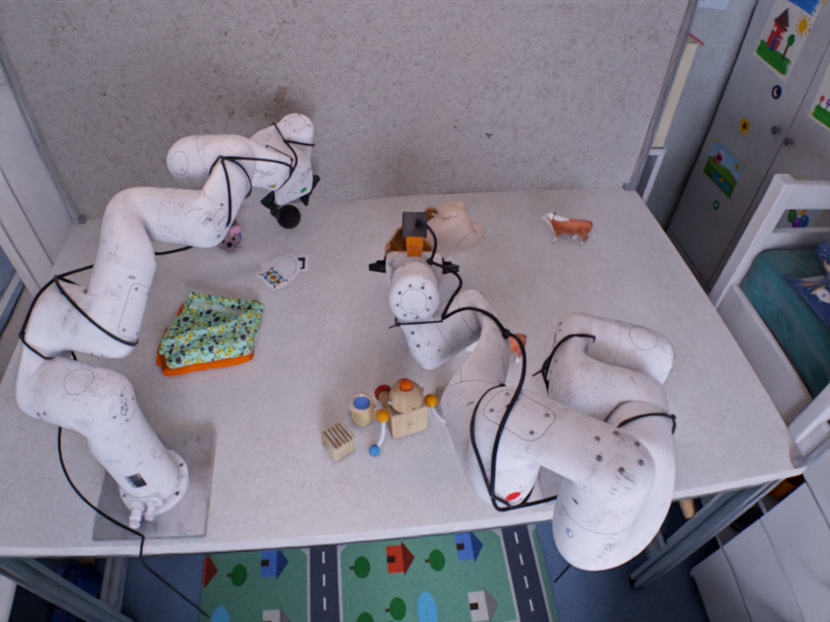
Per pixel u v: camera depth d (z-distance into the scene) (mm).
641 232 1423
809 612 1069
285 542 874
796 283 1159
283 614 1545
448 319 781
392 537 932
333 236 1392
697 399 1054
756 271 1273
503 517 893
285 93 1254
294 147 1071
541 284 1278
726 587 1396
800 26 1463
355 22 1147
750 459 958
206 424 1009
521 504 596
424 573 1638
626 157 1490
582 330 742
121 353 713
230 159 784
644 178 1816
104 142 1282
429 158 1435
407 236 889
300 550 1682
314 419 1022
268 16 1115
